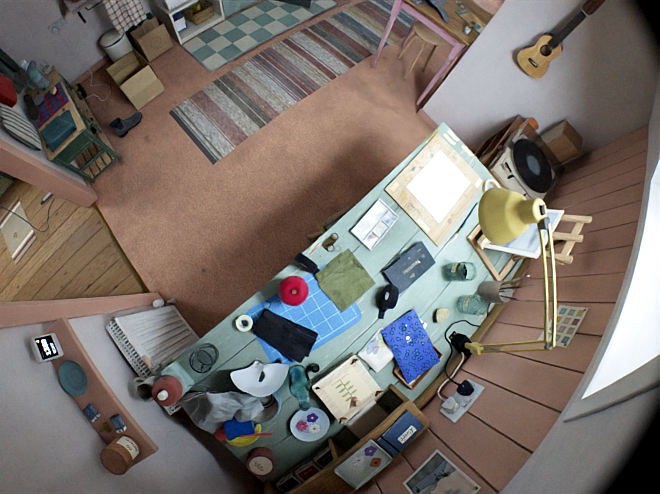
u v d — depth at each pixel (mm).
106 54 2037
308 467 725
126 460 456
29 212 1777
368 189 1788
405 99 1962
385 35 1669
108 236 1729
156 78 1839
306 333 848
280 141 1870
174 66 2055
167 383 684
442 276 886
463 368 757
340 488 593
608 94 663
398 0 1352
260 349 842
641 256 327
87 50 1858
